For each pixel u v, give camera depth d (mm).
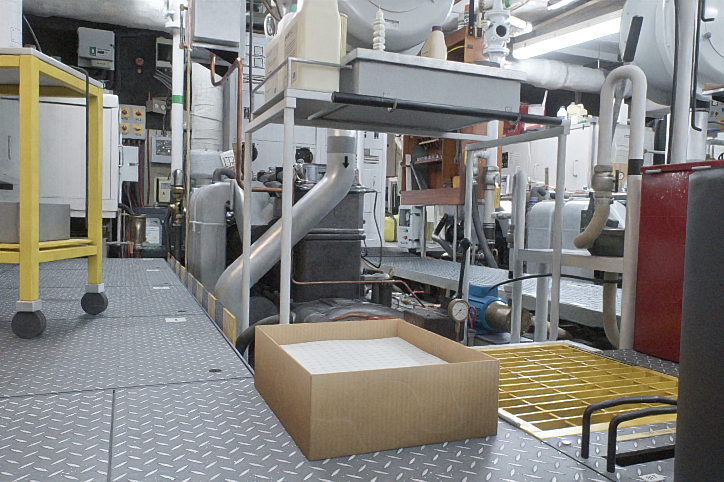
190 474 688
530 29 4867
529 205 3993
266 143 5400
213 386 1035
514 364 1275
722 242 494
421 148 5044
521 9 4768
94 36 5005
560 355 1364
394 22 2144
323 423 736
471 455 766
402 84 1528
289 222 1442
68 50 5141
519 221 2023
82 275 2675
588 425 764
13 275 2603
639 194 1459
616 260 1584
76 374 1088
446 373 801
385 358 961
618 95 1703
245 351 1926
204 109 4166
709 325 508
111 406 917
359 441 757
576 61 6519
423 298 4205
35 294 1370
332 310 2067
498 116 1596
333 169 2169
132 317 1673
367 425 760
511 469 727
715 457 497
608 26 4400
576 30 4636
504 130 6224
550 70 5481
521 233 2025
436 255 5425
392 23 2141
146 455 738
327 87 1473
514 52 5208
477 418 824
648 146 5280
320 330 1079
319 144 5594
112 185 3697
